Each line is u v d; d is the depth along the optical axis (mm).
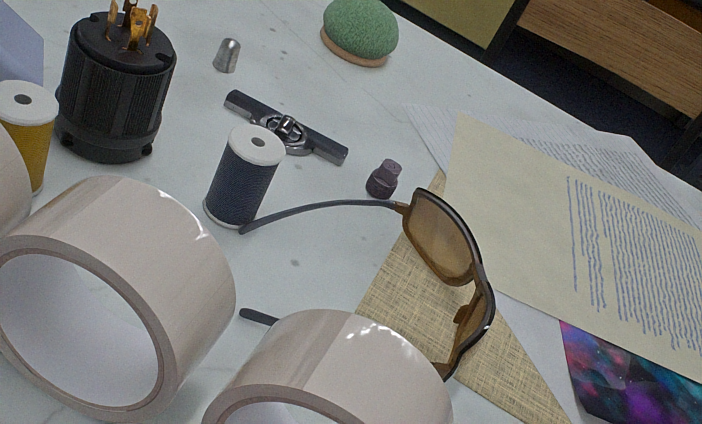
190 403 351
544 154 677
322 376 275
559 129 730
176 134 488
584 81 3061
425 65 714
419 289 474
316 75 616
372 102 622
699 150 3032
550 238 576
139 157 452
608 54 1234
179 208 304
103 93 405
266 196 480
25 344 320
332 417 270
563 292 532
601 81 3141
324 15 655
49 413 319
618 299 554
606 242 605
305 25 672
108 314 355
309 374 275
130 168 448
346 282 453
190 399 352
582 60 3136
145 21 398
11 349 317
